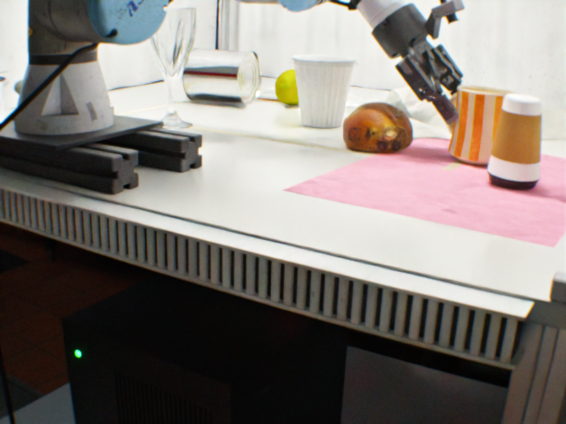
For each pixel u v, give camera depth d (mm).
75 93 797
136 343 1114
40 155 777
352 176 825
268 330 1178
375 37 945
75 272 2740
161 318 1206
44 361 2050
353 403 1485
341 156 926
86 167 748
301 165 871
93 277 2701
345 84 1097
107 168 721
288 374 1158
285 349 1131
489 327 493
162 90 1495
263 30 1763
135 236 666
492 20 1436
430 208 711
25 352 2093
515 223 670
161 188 755
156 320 1198
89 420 1222
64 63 737
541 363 528
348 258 578
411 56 909
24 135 790
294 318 1225
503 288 516
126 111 1230
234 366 1058
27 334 2210
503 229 651
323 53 1676
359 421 1418
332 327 1275
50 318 2336
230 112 1234
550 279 533
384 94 1529
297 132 1074
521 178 781
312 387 1251
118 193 733
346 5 961
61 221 717
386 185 792
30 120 794
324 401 1311
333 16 1652
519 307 490
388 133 936
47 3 745
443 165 896
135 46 1549
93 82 816
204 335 1153
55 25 751
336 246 598
